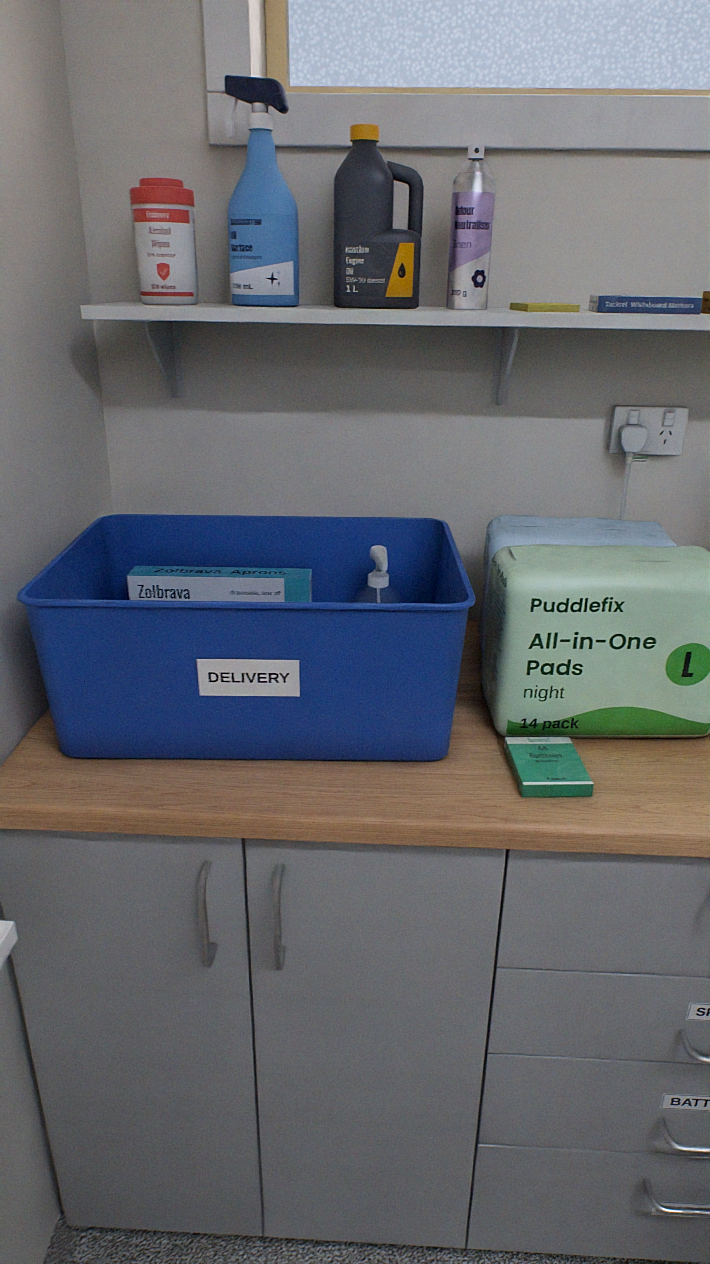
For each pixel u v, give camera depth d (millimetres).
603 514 1398
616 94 1261
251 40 1147
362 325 1296
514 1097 1114
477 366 1312
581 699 1054
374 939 1015
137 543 1272
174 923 1020
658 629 1017
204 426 1370
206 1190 1223
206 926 964
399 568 1289
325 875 979
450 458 1372
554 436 1350
